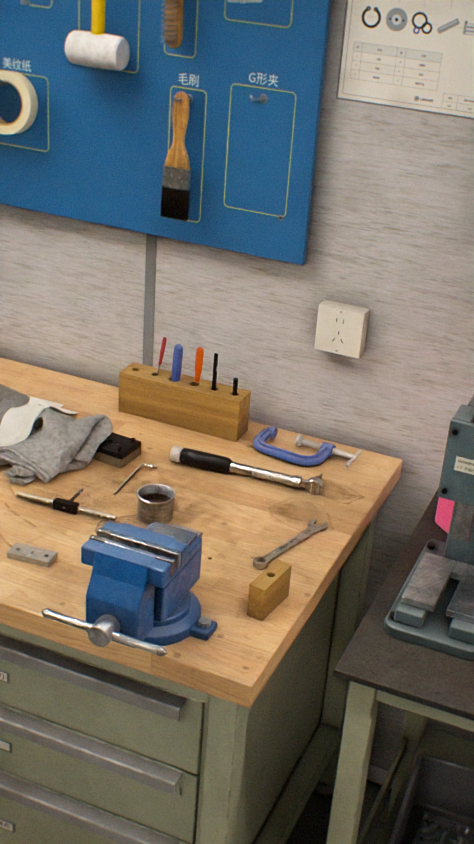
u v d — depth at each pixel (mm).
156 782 1697
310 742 2316
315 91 1883
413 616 1653
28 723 1775
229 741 1615
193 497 1942
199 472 2021
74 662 1689
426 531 1935
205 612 1655
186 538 1620
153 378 2159
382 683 1571
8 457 1956
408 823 2054
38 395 2250
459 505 1639
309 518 1908
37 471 1943
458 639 1639
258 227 2026
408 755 2306
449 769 2042
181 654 1566
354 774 1685
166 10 1870
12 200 2210
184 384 2144
